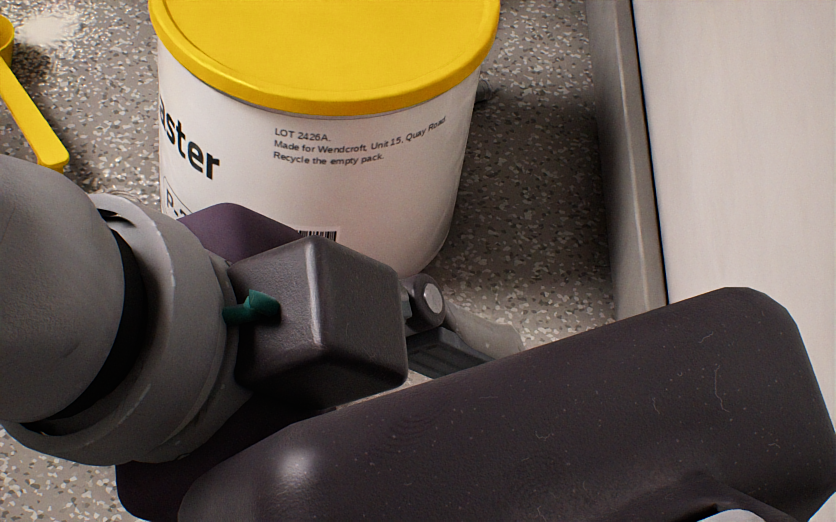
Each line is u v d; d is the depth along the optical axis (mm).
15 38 1025
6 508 811
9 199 312
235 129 843
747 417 299
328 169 849
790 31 671
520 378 290
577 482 287
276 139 839
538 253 949
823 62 625
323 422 282
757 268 696
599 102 1015
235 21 849
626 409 292
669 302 851
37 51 1020
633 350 297
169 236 336
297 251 344
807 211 633
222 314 344
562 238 958
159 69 880
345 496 275
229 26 846
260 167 853
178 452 349
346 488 276
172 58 851
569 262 947
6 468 826
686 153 838
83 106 993
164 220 341
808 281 626
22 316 304
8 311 303
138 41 1033
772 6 699
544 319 919
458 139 889
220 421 348
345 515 275
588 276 942
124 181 957
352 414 284
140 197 950
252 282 347
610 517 282
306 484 275
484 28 859
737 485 296
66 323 309
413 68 838
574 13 1086
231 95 832
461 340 436
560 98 1033
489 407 286
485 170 988
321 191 858
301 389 349
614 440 291
